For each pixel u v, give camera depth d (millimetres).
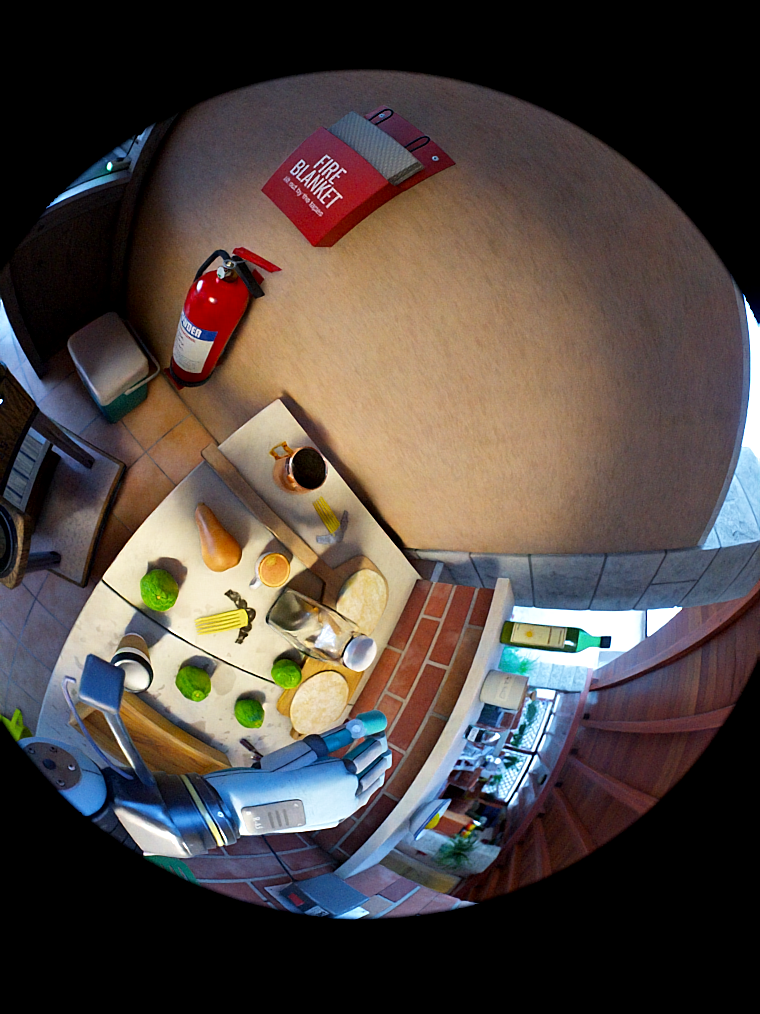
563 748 1587
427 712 451
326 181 165
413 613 711
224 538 346
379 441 635
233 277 317
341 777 91
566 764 1386
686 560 282
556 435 380
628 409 255
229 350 616
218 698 322
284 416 498
